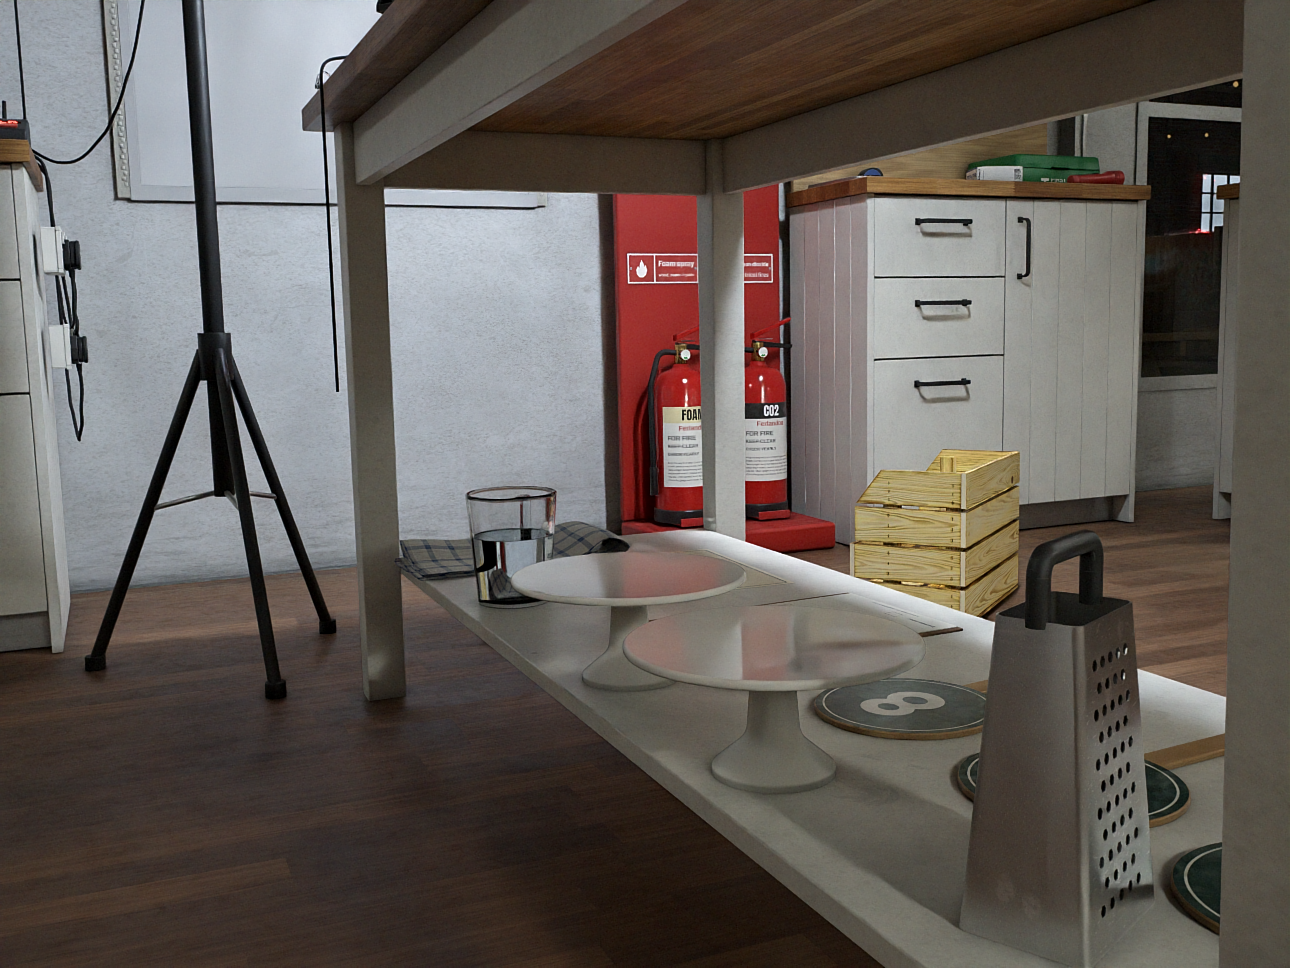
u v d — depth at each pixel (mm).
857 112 1695
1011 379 3216
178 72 2776
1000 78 1424
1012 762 707
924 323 3090
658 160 2048
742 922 1197
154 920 1227
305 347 2962
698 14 1230
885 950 726
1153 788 928
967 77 1478
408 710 1885
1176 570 2789
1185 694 1175
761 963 1120
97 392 2792
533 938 1174
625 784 1563
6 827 1468
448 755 1683
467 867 1332
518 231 3138
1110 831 707
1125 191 3282
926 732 1064
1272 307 386
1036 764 697
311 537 3014
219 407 2101
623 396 3169
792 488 3416
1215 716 1109
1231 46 1134
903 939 723
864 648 954
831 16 1250
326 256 2957
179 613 2574
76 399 2776
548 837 1406
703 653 949
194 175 2056
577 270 3209
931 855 835
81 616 2566
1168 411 4082
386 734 1776
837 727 1101
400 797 1536
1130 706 731
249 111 2844
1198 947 706
